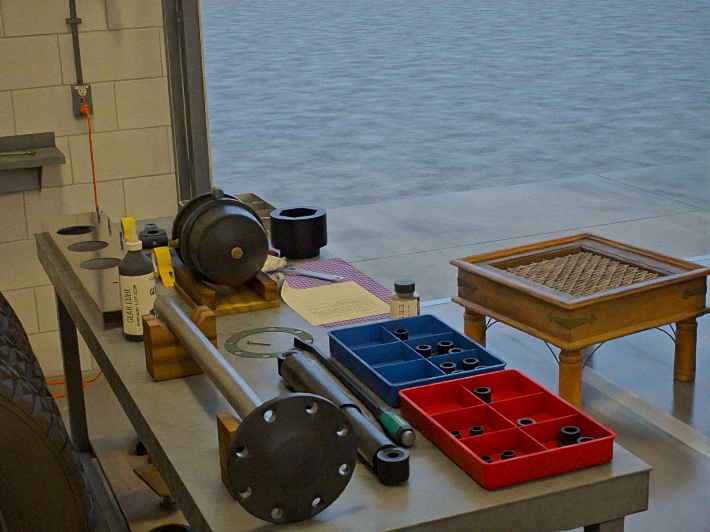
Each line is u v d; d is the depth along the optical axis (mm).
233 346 2659
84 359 5061
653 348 5085
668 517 3679
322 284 3082
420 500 1930
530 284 4563
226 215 2843
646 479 2018
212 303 2852
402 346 2524
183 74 4883
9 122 4702
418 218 7403
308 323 2793
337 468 1876
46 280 4915
